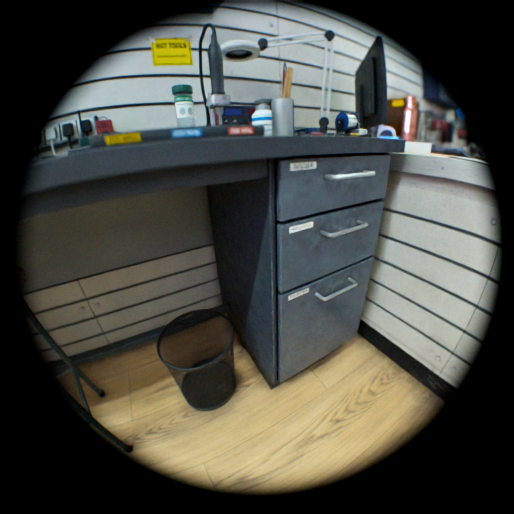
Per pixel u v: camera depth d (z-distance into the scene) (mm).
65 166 240
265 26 790
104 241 739
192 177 364
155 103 734
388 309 829
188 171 357
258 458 583
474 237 511
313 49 928
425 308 697
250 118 677
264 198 468
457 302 585
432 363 688
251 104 905
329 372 848
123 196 321
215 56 472
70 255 694
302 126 1054
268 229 486
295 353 676
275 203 476
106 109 657
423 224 639
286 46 866
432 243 626
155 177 335
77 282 797
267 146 368
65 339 835
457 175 492
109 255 764
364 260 687
